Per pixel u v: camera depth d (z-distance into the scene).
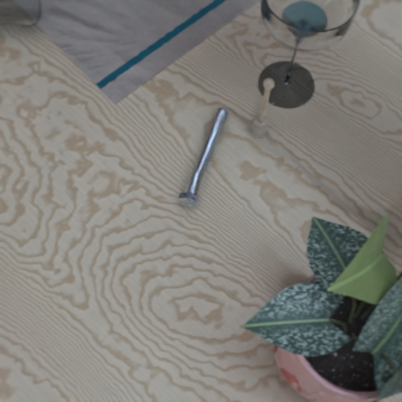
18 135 0.744
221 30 0.814
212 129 0.737
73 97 0.767
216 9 0.827
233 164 0.736
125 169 0.729
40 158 0.733
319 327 0.502
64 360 0.640
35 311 0.660
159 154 0.738
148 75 0.782
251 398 0.629
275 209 0.714
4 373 0.633
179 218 0.706
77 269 0.679
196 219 0.706
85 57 0.791
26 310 0.660
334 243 0.534
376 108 0.772
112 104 0.765
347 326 0.557
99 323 0.656
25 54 0.791
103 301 0.666
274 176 0.731
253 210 0.712
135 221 0.704
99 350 0.645
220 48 0.802
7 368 0.635
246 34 0.812
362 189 0.727
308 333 0.498
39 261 0.682
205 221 0.706
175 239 0.696
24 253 0.685
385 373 0.477
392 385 0.470
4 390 0.627
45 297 0.666
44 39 0.801
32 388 0.628
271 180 0.728
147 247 0.691
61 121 0.753
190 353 0.646
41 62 0.787
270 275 0.682
